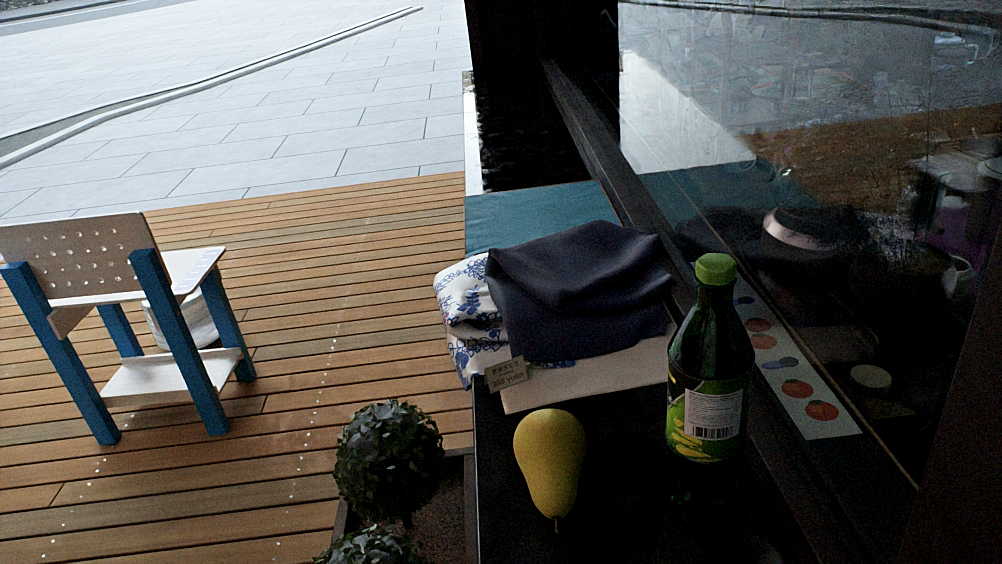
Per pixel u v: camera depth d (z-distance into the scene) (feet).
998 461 0.882
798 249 2.867
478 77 6.570
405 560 2.749
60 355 6.218
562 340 2.460
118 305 7.057
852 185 2.241
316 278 9.491
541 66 6.591
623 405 2.207
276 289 9.334
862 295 2.413
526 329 2.467
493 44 6.797
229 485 6.144
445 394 6.920
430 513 3.997
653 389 2.260
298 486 6.011
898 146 2.283
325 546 5.401
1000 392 0.862
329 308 8.717
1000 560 0.901
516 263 2.697
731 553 1.684
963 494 0.962
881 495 1.748
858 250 2.219
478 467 2.036
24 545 5.755
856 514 1.706
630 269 2.725
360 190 12.375
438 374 7.229
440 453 3.545
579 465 1.856
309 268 9.827
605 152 4.008
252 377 7.472
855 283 2.434
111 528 5.819
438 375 7.213
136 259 5.697
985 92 5.644
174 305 6.010
